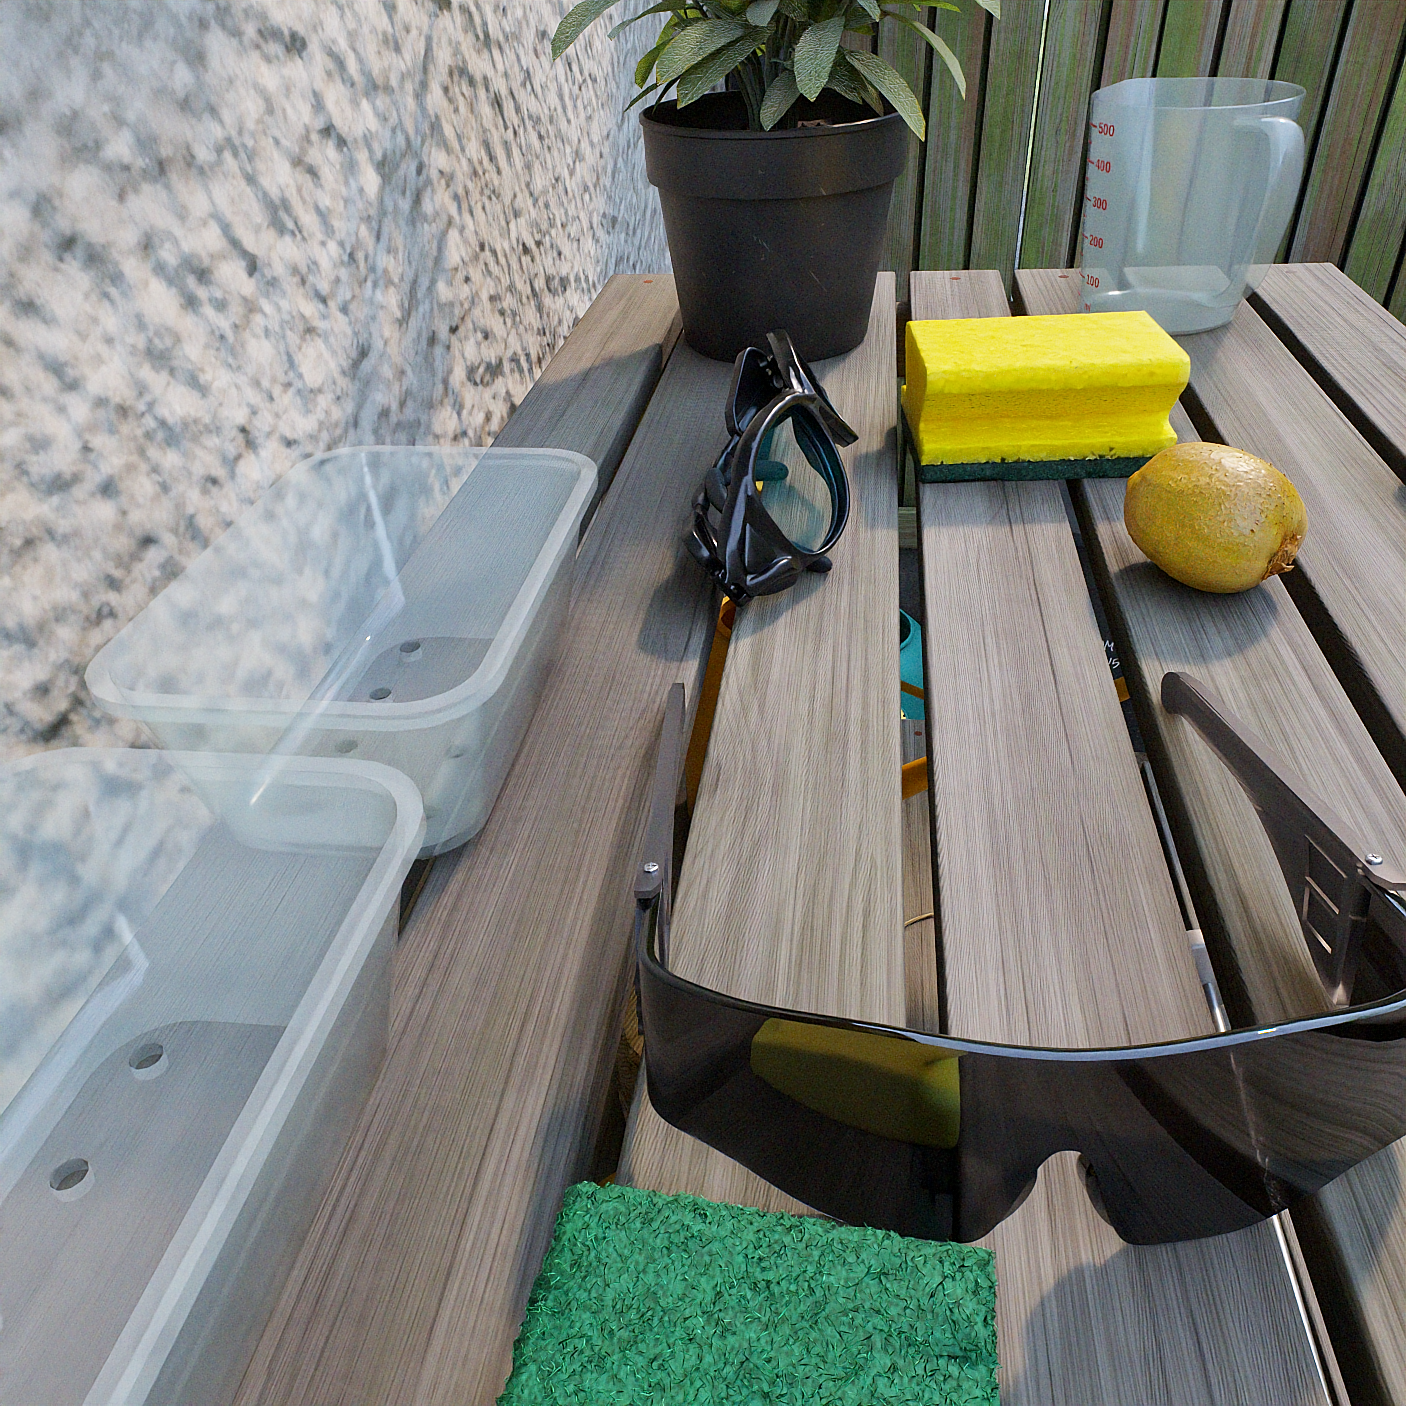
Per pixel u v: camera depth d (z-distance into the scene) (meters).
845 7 0.506
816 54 0.484
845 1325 0.154
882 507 0.452
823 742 0.328
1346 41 1.482
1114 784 0.308
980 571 0.407
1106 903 0.272
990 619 0.380
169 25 0.347
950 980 0.255
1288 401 0.522
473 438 0.619
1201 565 0.368
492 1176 0.220
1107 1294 0.198
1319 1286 0.210
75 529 0.312
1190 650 0.359
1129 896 0.274
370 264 0.486
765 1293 0.158
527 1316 0.158
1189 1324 0.194
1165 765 0.320
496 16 0.633
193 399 0.363
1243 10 1.477
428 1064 0.242
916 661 1.537
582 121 0.822
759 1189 0.216
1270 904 0.270
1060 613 0.381
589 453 0.509
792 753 0.325
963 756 0.320
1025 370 0.444
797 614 0.388
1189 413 0.545
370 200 0.484
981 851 0.288
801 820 0.301
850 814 0.302
